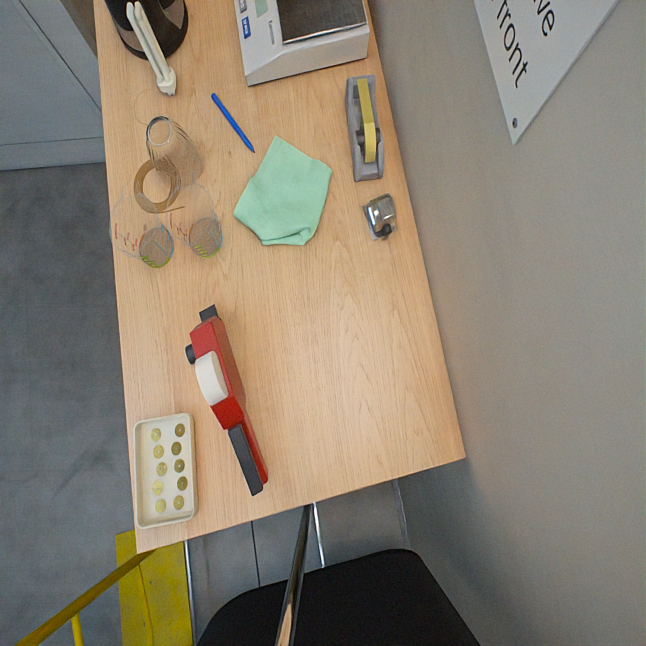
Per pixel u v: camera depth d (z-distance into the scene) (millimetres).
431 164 601
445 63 499
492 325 486
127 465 1515
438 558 969
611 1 247
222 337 623
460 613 848
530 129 352
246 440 587
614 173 270
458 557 795
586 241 306
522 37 338
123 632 1413
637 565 307
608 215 281
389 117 762
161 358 683
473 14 415
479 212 472
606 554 342
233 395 565
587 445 344
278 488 647
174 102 766
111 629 1420
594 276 304
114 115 761
